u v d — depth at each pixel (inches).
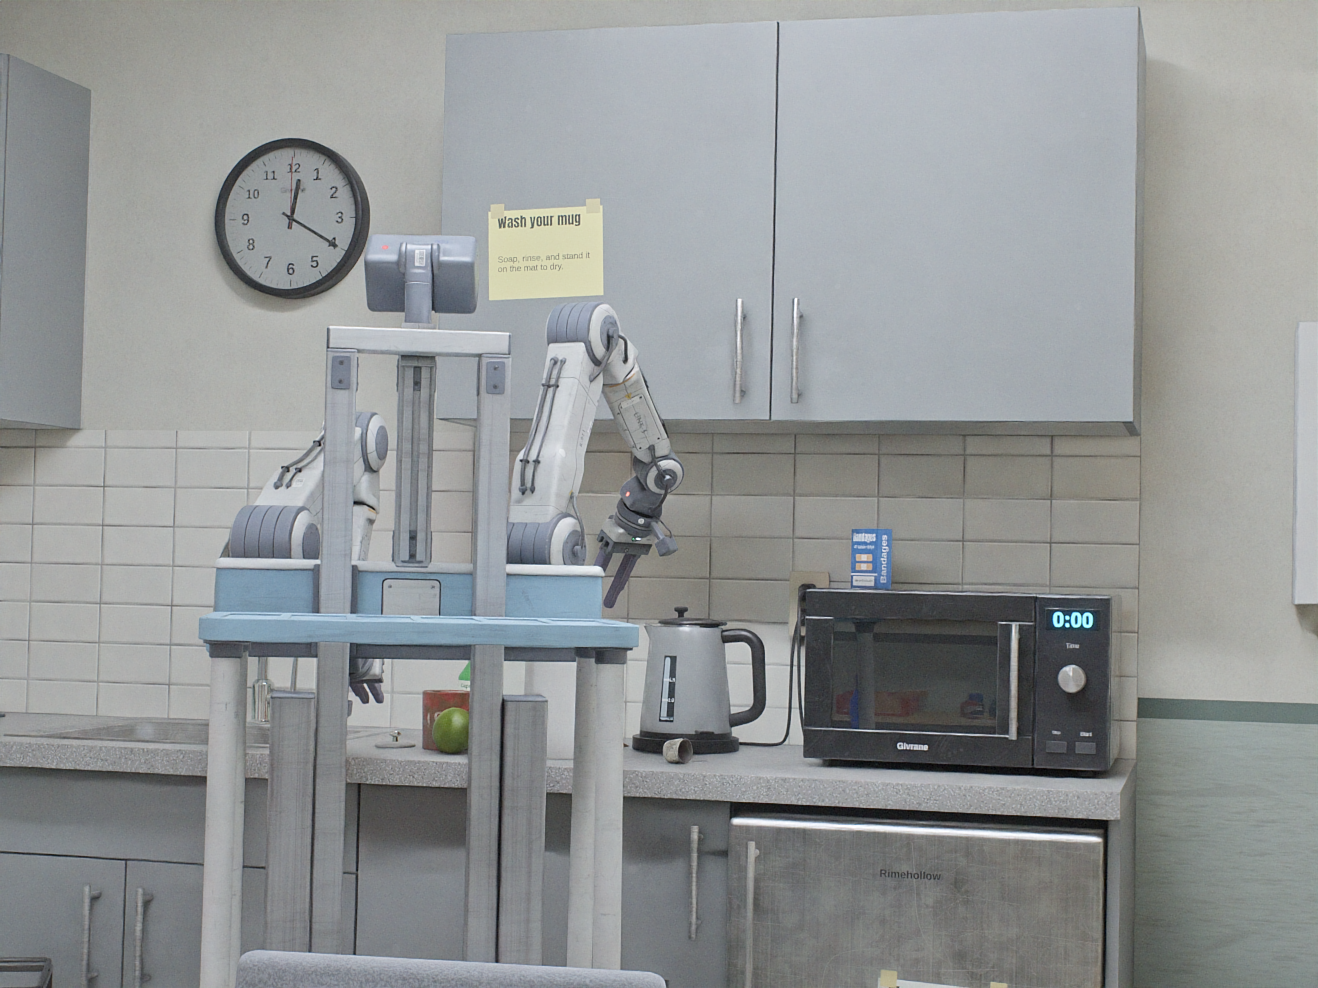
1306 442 140.30
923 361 139.43
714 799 129.95
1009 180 138.55
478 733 112.88
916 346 139.58
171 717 165.13
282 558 117.88
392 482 161.53
